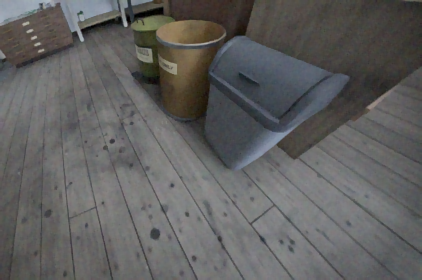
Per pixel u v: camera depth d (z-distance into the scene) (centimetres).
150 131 91.0
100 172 77.4
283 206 51.0
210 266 44.1
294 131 58.0
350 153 57.6
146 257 49.1
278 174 59.2
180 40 89.3
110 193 68.6
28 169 85.2
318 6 38.2
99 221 60.7
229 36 76.1
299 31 44.9
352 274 35.4
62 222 62.0
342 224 43.2
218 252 46.2
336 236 41.6
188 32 85.0
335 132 65.6
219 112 58.2
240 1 62.6
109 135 94.4
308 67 33.3
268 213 50.6
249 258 43.3
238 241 47.1
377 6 28.8
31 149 96.3
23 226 62.6
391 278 33.0
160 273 45.3
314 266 38.4
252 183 59.4
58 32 203.7
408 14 25.6
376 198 45.2
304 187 53.5
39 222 63.1
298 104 31.2
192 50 59.9
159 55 76.2
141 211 60.8
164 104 96.2
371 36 31.2
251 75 41.7
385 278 33.3
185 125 89.2
